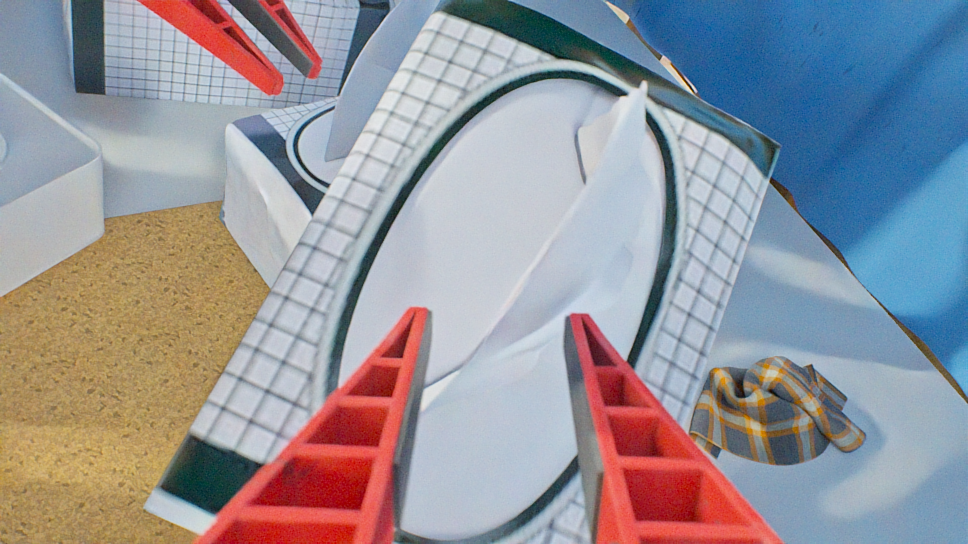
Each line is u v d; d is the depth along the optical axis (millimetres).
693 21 942
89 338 481
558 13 964
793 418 620
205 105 652
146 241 541
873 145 777
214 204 583
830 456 637
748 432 622
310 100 677
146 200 568
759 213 831
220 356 505
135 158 590
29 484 416
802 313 746
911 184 761
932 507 640
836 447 646
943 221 734
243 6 290
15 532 399
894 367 742
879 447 664
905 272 775
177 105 641
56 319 482
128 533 418
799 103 840
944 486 661
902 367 746
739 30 890
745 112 896
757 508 578
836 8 787
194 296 527
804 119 839
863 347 745
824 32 804
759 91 875
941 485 660
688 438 115
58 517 411
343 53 647
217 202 585
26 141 476
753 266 767
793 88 846
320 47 637
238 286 544
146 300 512
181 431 464
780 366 645
